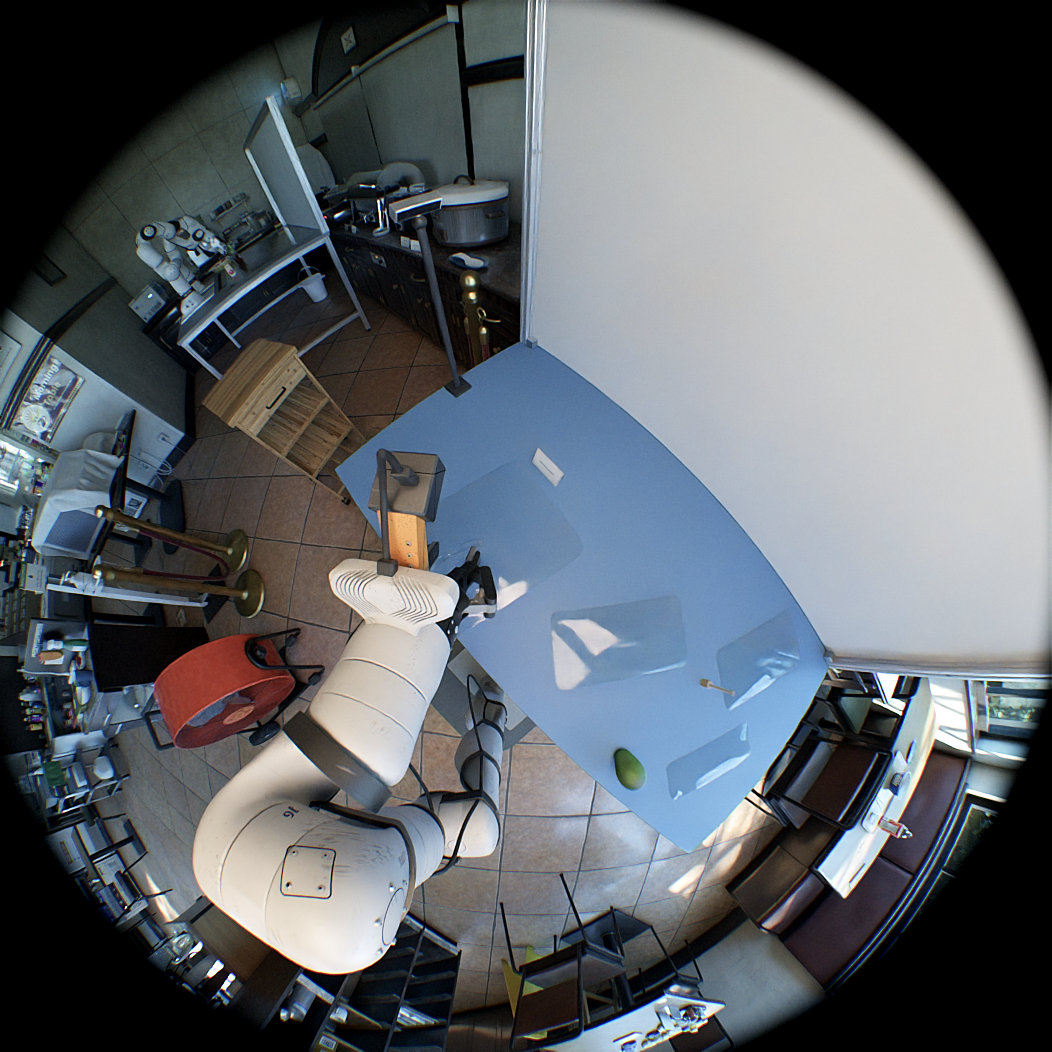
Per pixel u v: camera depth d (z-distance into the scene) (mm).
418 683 155
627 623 584
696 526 640
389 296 1590
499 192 694
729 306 314
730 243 228
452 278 967
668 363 509
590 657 567
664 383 557
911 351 109
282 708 1109
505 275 848
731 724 507
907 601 254
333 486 1490
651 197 246
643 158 189
